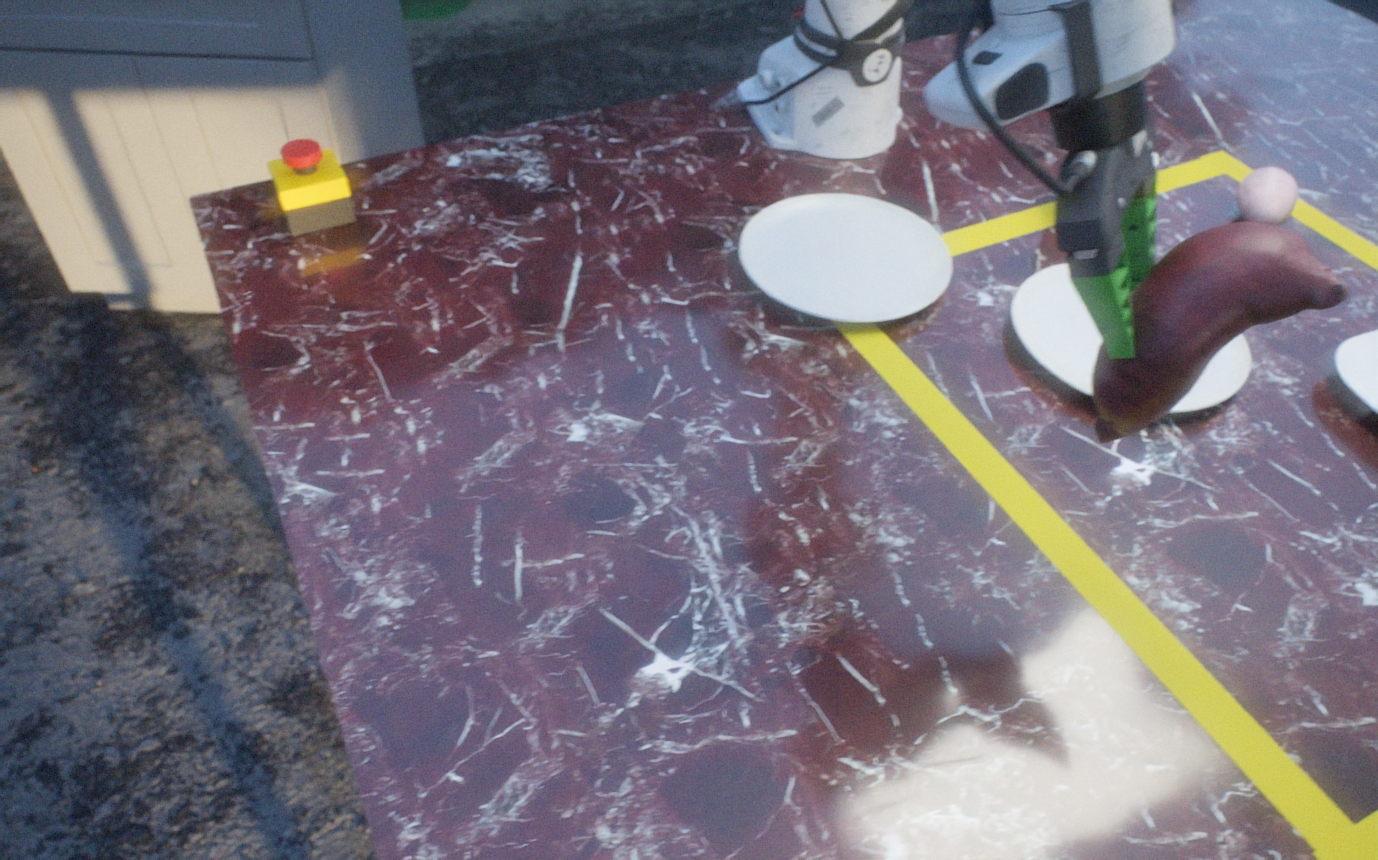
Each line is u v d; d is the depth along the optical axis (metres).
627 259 1.066
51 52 1.870
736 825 0.644
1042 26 0.535
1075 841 0.643
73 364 2.271
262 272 1.032
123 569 1.883
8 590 1.843
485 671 0.716
